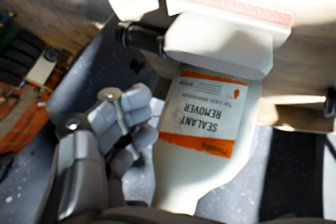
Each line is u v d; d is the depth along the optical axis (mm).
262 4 152
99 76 339
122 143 100
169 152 189
